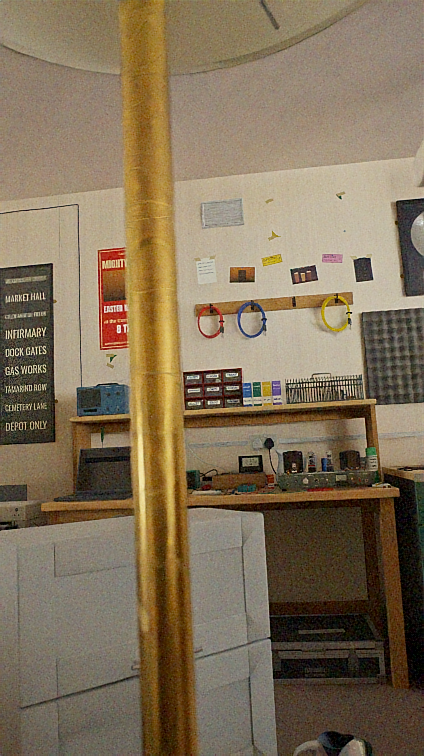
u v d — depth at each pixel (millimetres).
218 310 3024
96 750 1369
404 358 2894
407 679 2135
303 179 3109
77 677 1364
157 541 210
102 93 2375
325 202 3077
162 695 202
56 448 3085
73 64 438
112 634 1435
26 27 420
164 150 235
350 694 2115
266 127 2698
